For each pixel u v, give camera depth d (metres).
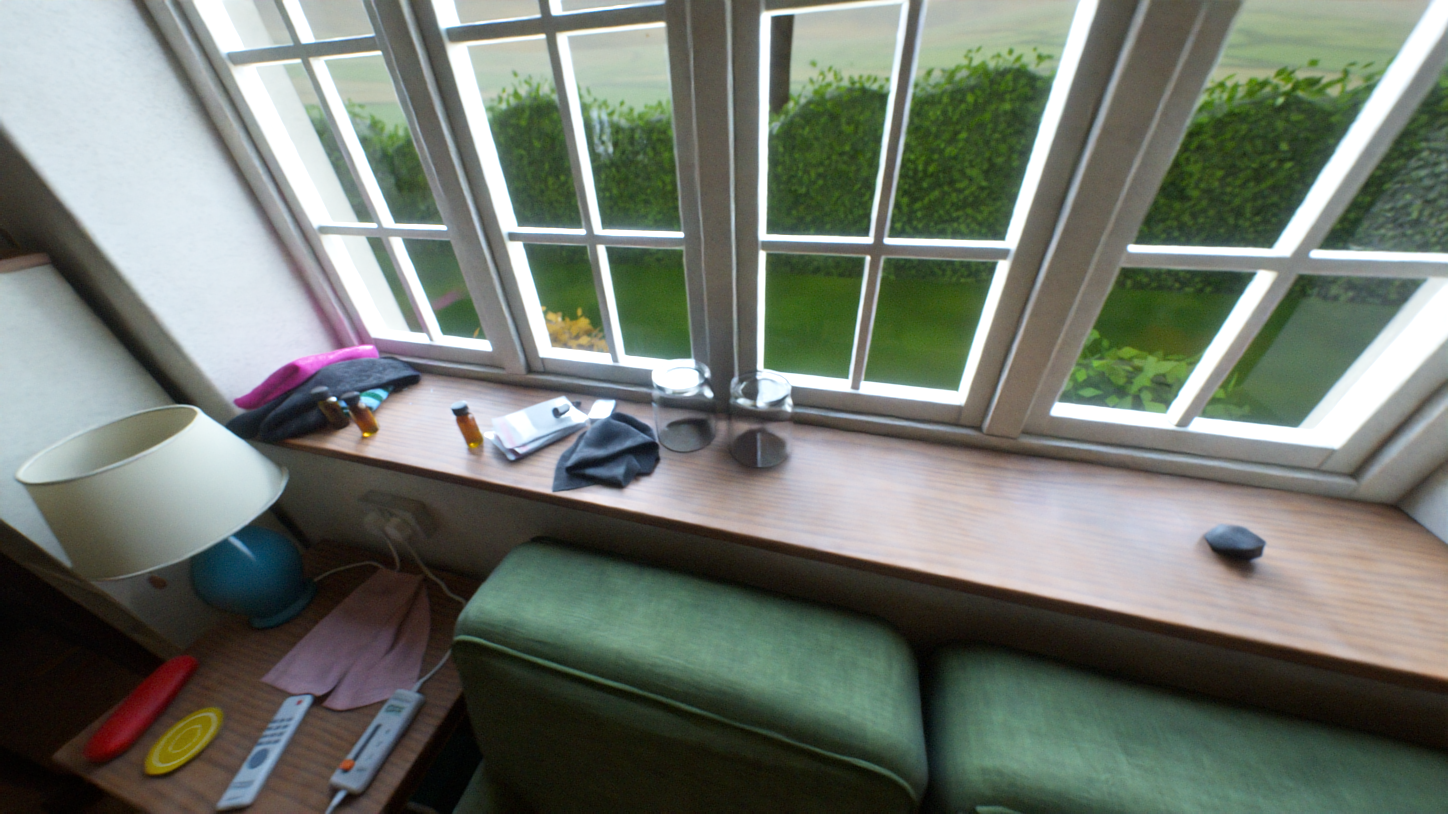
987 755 0.478
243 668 0.838
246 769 0.692
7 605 1.386
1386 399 0.580
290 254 0.981
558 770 0.624
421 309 1.002
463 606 0.922
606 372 0.936
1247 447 0.661
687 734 0.534
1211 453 0.680
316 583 0.988
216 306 0.877
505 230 0.823
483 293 0.887
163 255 0.801
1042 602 0.536
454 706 0.777
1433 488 0.593
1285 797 0.433
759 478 0.720
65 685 1.304
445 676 0.812
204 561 0.798
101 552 0.659
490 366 1.026
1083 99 0.504
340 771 0.680
